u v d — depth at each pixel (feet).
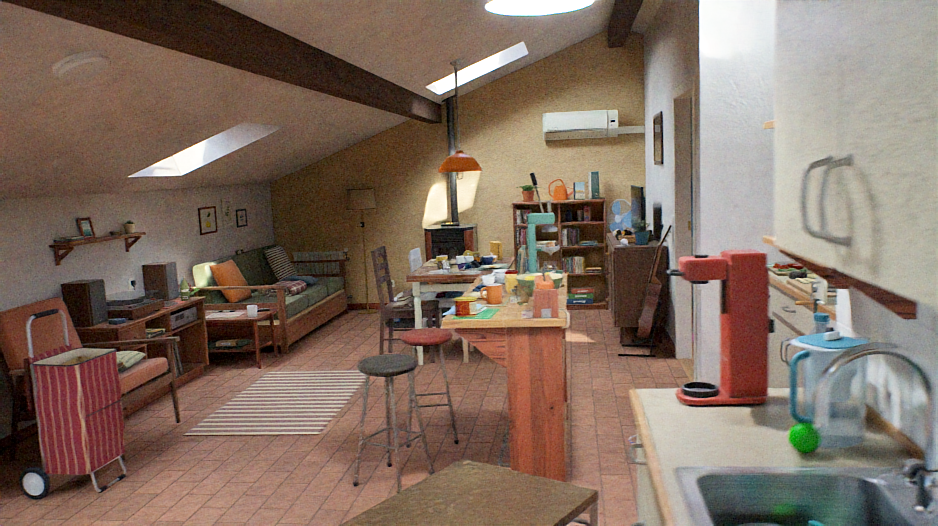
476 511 8.431
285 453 14.499
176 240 22.281
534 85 27.545
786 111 4.983
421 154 28.394
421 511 8.490
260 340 22.659
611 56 27.075
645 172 27.452
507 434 13.033
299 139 22.884
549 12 8.746
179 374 19.560
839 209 4.045
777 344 14.166
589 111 26.903
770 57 15.362
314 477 13.305
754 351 6.936
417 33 16.409
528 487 9.001
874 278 3.599
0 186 14.527
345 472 13.467
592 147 27.573
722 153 15.722
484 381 18.797
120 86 11.911
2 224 15.494
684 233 19.714
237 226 26.298
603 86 27.245
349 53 15.682
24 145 12.757
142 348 17.810
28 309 15.313
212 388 19.234
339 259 28.491
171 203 22.057
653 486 5.446
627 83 27.127
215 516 11.918
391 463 13.623
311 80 13.973
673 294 20.658
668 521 4.801
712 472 5.505
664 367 19.355
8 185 14.687
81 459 12.723
